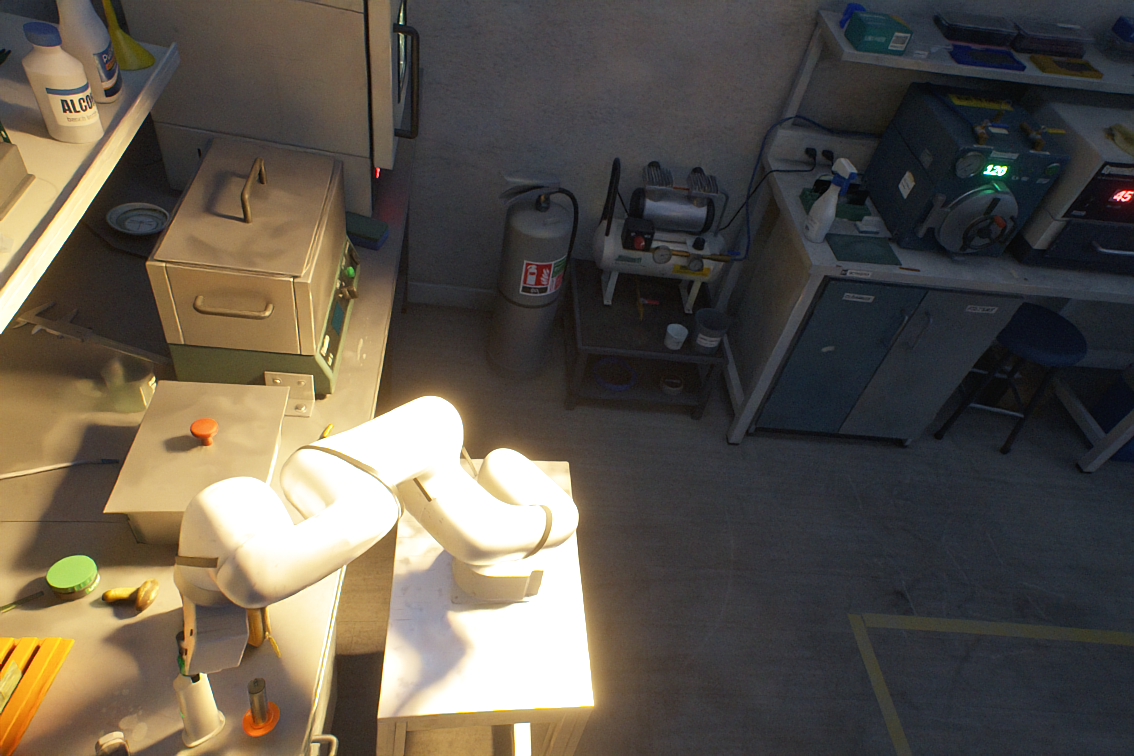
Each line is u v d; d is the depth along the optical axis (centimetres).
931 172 214.4
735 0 223.7
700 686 204.9
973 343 245.8
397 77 161.7
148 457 109.7
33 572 106.7
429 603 125.7
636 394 263.7
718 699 203.5
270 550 71.6
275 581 71.7
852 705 210.5
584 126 245.0
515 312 248.5
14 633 101.4
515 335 254.8
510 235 232.4
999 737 213.8
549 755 130.9
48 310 137.4
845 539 248.9
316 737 107.2
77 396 126.5
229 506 72.8
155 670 100.7
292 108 152.8
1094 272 235.3
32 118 117.9
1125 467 300.1
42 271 100.0
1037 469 290.0
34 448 119.0
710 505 247.2
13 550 108.3
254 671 102.4
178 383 119.3
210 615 77.5
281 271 116.4
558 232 230.6
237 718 98.5
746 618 221.5
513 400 262.0
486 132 244.0
